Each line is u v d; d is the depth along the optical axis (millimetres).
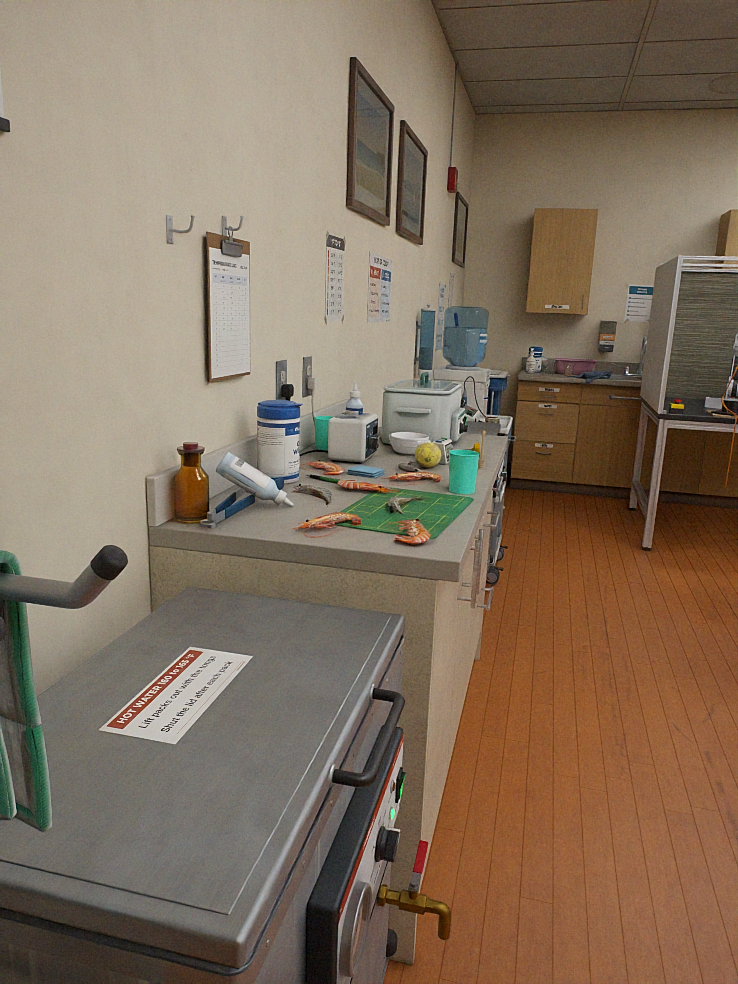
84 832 695
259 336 1904
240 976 598
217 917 607
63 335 1140
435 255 4487
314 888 785
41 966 645
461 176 5275
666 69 4528
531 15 3792
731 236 5178
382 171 2968
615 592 3649
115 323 1273
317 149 2209
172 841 688
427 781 1472
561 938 1605
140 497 1405
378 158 2886
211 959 595
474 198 5838
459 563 1302
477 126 5714
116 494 1324
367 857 895
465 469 1770
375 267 3037
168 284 1434
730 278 4788
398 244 3434
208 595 1272
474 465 1776
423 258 4100
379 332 3222
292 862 700
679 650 3032
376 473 1939
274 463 1803
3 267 1004
